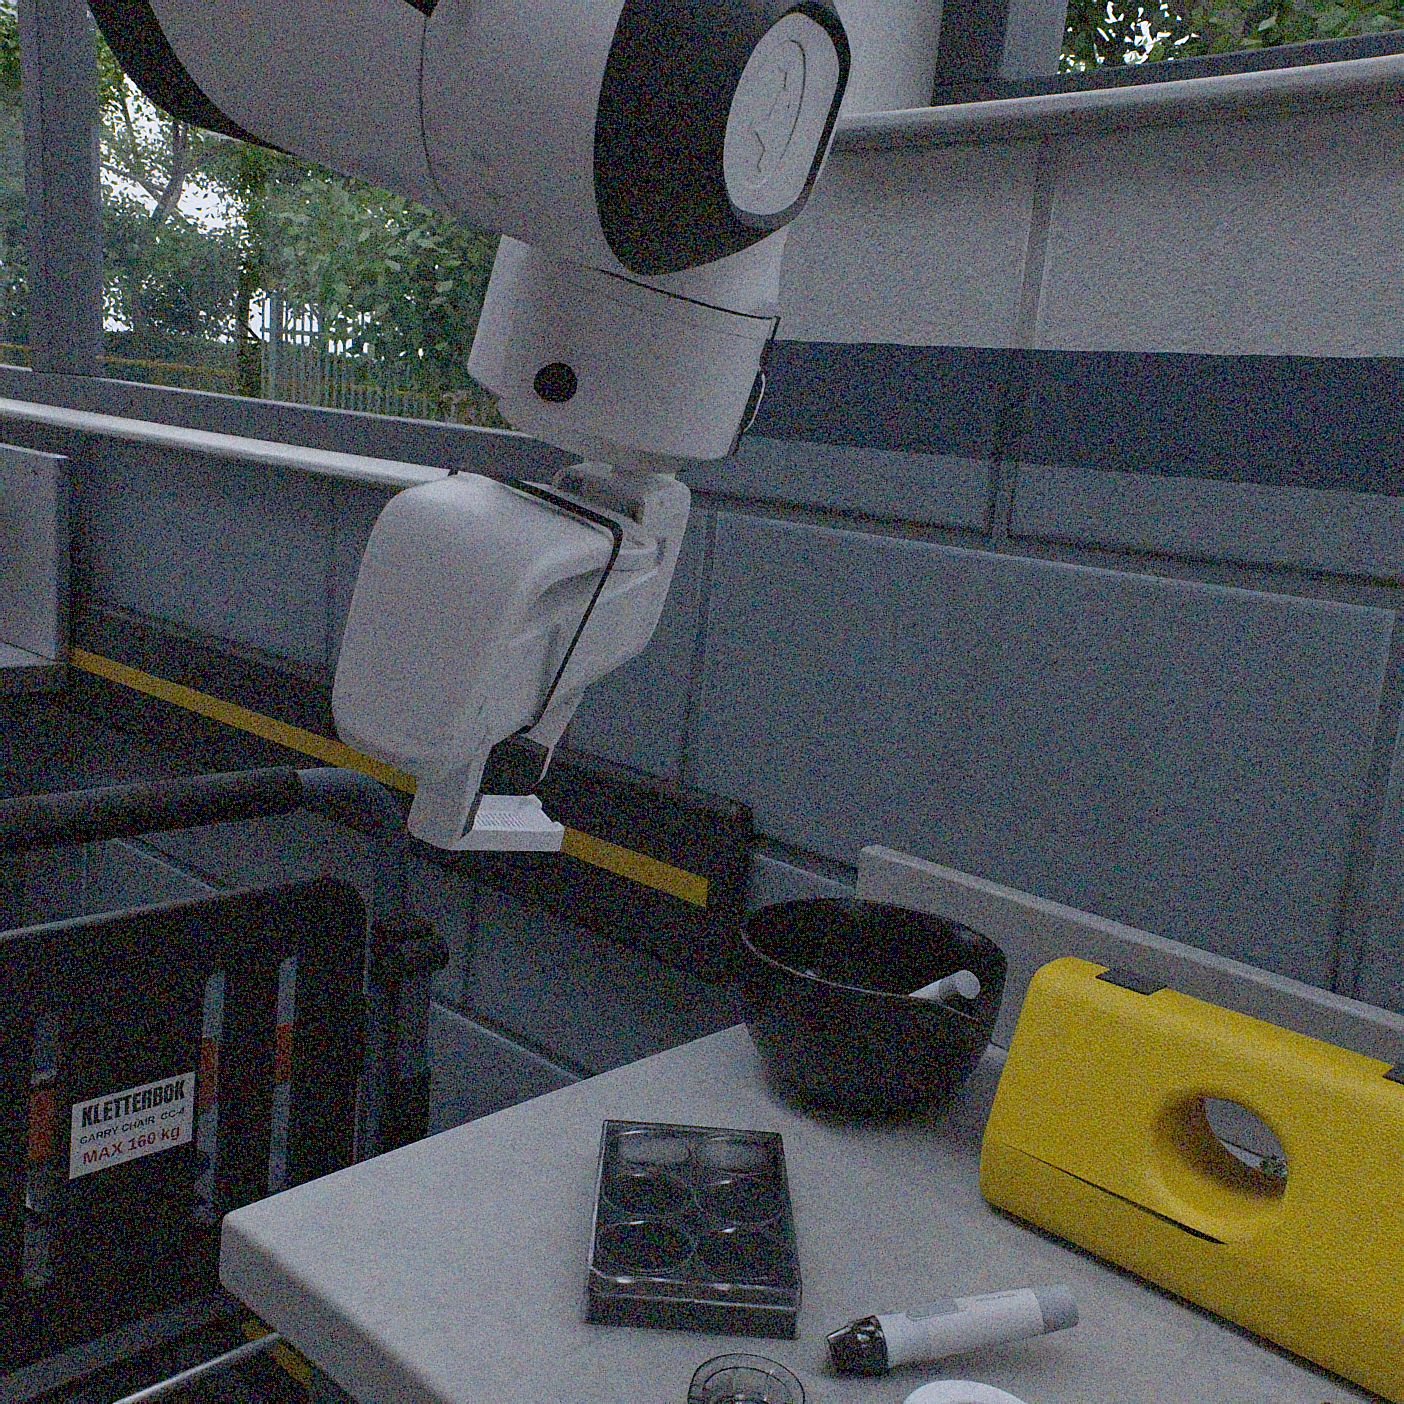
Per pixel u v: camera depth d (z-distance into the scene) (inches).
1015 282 34.16
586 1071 46.53
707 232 14.72
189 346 1036.88
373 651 16.91
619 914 43.35
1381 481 29.29
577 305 17.55
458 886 50.05
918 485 36.31
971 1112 31.68
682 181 14.02
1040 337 33.84
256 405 63.17
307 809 54.43
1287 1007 30.38
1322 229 29.71
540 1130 29.31
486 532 16.96
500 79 13.61
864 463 37.34
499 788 46.64
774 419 39.19
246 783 40.37
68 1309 40.64
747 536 40.18
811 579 38.79
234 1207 43.45
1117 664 33.15
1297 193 29.98
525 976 48.03
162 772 63.15
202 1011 41.48
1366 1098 24.30
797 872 39.96
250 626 57.63
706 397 18.26
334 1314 23.63
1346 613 29.87
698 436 18.47
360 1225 25.71
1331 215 29.59
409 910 52.03
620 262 14.79
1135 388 32.42
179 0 14.59
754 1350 23.29
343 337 336.55
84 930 38.72
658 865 42.05
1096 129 32.61
